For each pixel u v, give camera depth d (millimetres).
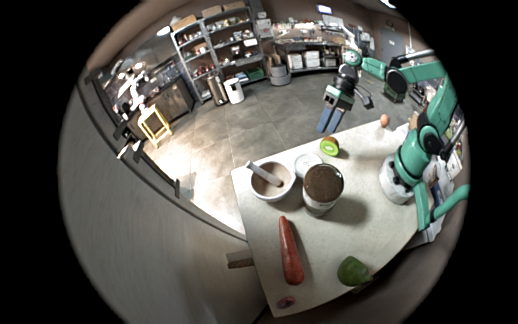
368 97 184
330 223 293
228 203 1429
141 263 173
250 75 2661
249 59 2339
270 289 234
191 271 338
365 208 286
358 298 337
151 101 2115
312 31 1959
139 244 201
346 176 345
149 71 1730
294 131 1790
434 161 308
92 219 83
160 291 168
